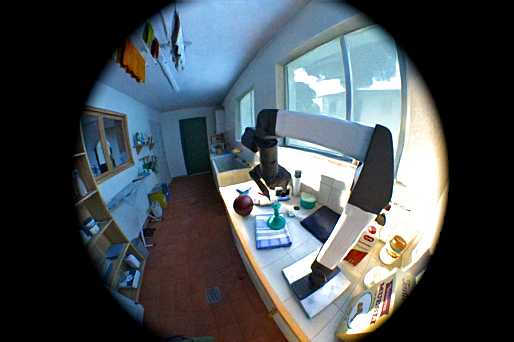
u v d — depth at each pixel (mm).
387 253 220
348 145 136
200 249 1210
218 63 1099
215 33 551
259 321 498
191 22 345
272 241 453
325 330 112
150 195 1669
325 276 207
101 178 575
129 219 960
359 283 206
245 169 1631
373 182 106
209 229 1570
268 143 271
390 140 78
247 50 899
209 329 381
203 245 1276
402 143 265
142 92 1080
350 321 92
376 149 95
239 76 1596
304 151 837
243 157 2102
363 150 117
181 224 1589
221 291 748
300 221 581
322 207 638
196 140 3650
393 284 69
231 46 793
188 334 287
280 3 274
